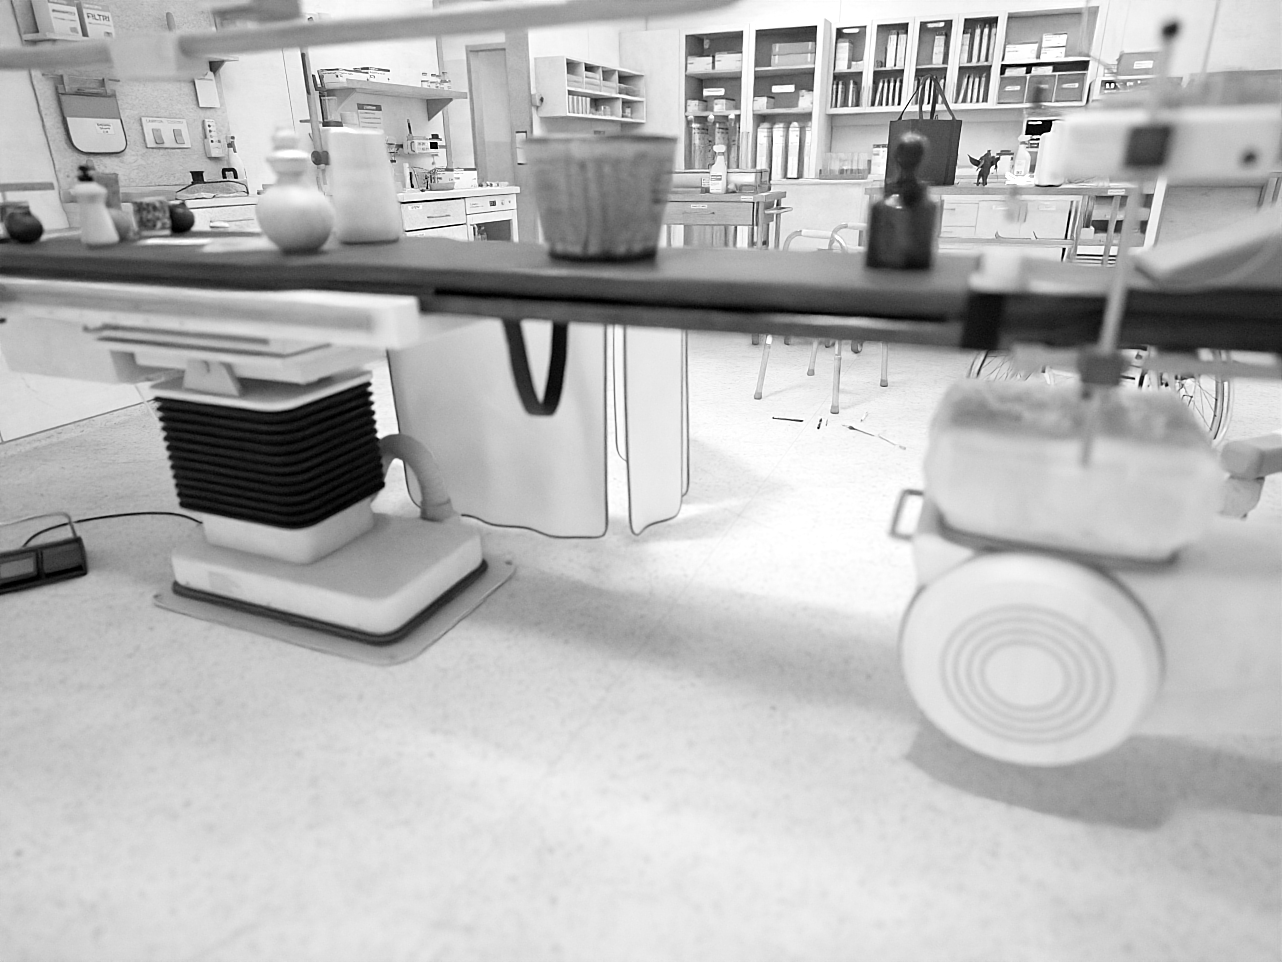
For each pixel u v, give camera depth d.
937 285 1.163
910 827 1.369
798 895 1.245
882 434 3.306
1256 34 6.326
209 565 2.050
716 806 1.419
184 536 2.479
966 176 5.407
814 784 1.465
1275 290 1.093
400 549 2.106
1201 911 1.210
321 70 4.290
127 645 1.919
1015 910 1.216
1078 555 1.250
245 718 1.660
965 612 1.295
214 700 1.717
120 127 3.400
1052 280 1.183
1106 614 1.214
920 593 1.368
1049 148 4.003
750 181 4.797
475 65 8.997
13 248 1.867
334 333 1.485
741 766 1.511
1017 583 1.251
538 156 1.432
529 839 1.355
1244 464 2.258
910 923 1.197
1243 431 3.284
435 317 1.530
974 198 5.433
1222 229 1.212
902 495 1.572
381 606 1.868
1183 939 1.168
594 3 1.157
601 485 2.300
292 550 2.023
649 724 1.627
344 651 1.866
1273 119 0.911
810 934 1.183
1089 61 6.562
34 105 3.125
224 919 1.218
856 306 1.199
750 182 4.799
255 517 1.994
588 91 6.599
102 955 1.165
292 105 4.241
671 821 1.388
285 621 1.987
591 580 2.187
